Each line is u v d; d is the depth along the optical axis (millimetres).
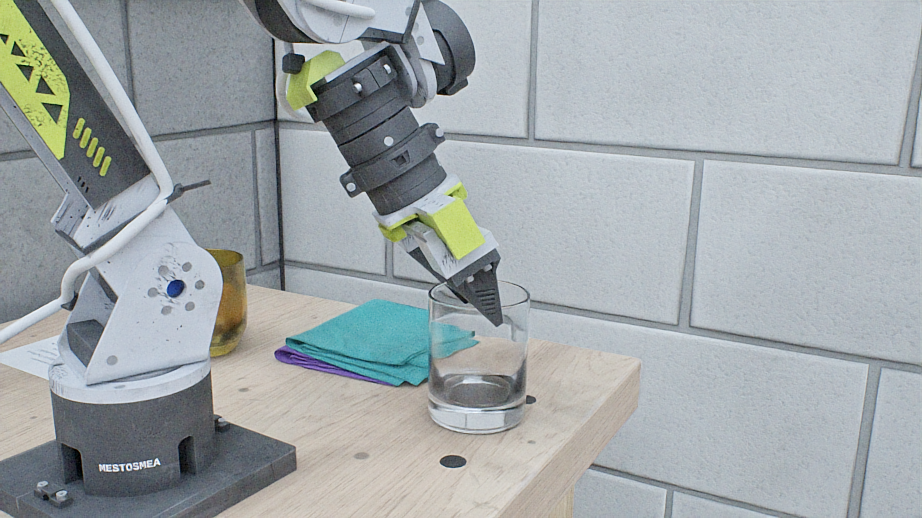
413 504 530
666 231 980
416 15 559
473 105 1061
